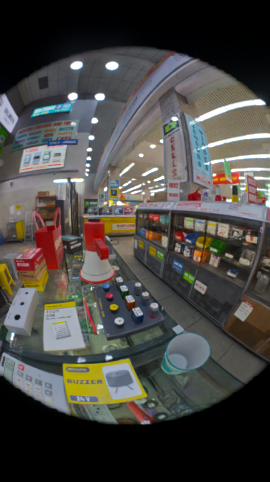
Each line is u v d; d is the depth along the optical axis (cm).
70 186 124.5
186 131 159.0
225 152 364.9
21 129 229.2
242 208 72.8
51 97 208.3
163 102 174.6
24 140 269.5
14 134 222.1
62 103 267.3
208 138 313.8
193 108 150.1
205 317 103.1
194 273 130.4
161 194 211.9
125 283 39.3
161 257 193.4
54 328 18.3
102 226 43.4
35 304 23.4
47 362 9.1
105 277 44.2
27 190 363.9
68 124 337.9
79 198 467.8
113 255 64.0
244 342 37.4
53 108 256.7
